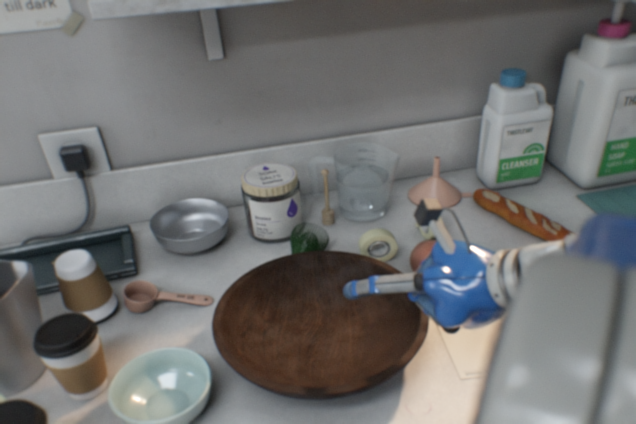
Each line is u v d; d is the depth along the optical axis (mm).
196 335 801
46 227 995
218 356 768
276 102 978
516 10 988
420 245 859
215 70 923
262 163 969
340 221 1010
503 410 156
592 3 1014
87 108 909
